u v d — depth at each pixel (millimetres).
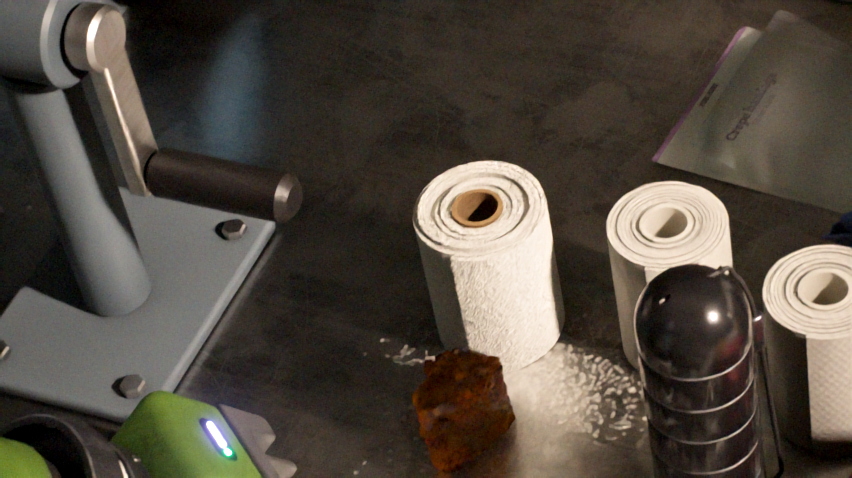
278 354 1034
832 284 921
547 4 1174
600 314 1021
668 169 1077
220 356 1039
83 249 1022
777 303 910
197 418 692
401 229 1077
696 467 857
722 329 810
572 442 973
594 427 977
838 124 1079
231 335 1047
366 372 1019
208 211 1095
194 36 1200
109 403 1019
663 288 817
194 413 694
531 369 1005
